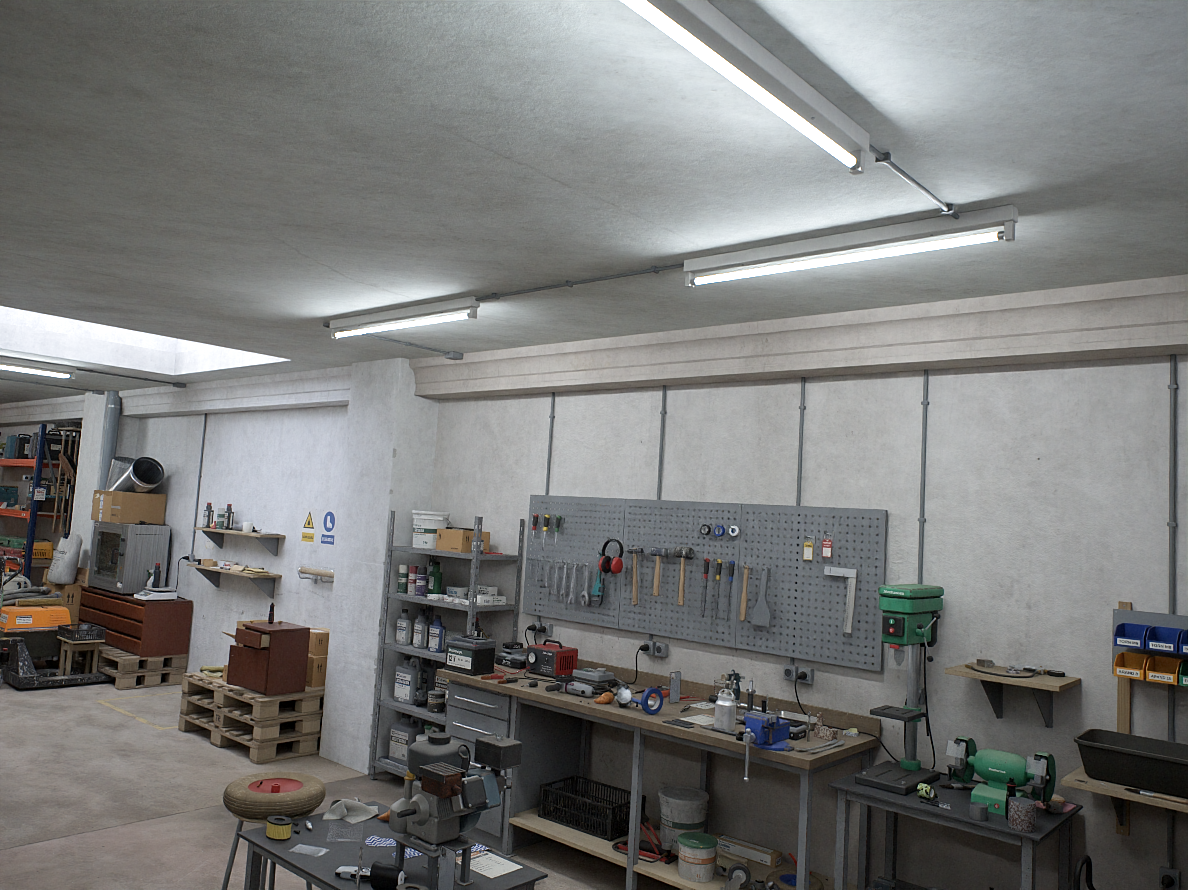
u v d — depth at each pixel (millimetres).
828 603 4488
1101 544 3773
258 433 8388
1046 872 3780
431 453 6659
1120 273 3457
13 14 2032
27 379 9264
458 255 3758
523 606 5860
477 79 2208
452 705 5299
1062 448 3909
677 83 2167
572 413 5818
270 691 6444
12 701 7677
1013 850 3871
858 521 4430
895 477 4380
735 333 4724
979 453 4134
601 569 5321
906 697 4236
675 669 5097
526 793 5064
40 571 11628
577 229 3321
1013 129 2302
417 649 6020
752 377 4855
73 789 5554
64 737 6681
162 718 7410
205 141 2701
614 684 5072
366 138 2606
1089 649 3762
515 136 2530
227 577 8486
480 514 6289
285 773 3774
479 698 5156
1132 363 3768
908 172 2616
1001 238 2836
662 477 5295
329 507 7506
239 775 6028
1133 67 1971
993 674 3700
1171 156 2405
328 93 2332
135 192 3205
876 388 4490
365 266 4022
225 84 2317
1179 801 3150
